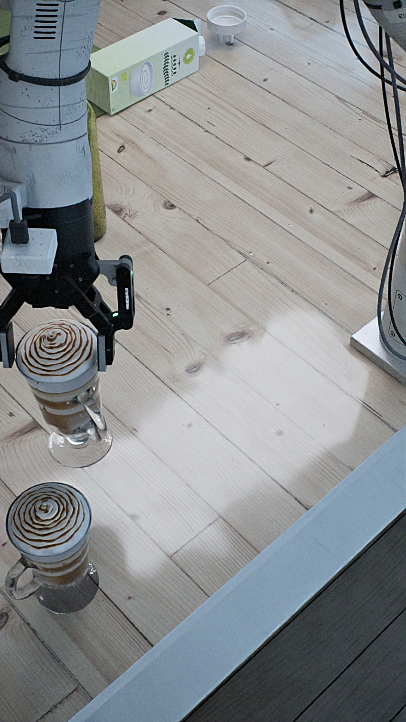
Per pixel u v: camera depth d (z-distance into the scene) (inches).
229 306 45.19
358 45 61.04
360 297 45.62
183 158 52.91
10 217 24.44
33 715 32.13
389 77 58.53
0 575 35.68
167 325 44.35
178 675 54.11
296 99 56.85
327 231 48.82
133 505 37.78
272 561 59.04
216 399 41.40
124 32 62.03
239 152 53.29
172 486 38.39
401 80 34.12
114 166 52.41
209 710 61.66
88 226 27.22
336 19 63.26
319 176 51.87
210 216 49.58
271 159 52.87
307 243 48.20
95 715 52.54
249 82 58.07
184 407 41.10
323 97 57.01
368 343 42.80
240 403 41.26
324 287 46.07
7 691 32.69
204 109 56.11
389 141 54.06
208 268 46.94
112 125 55.01
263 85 57.85
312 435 40.11
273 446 39.73
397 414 40.87
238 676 63.21
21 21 22.79
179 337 43.85
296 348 43.41
